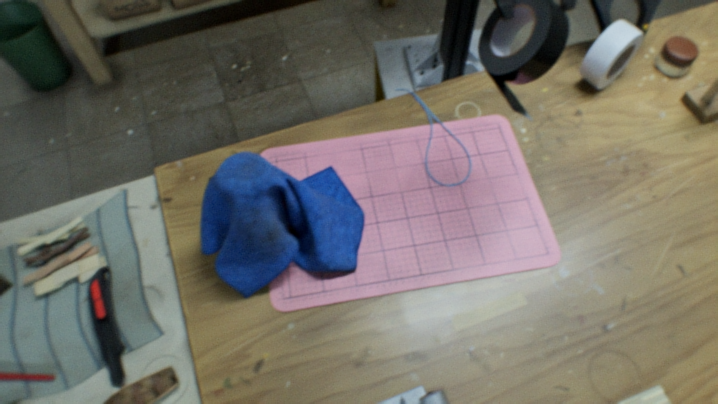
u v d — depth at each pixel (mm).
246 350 726
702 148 892
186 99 2010
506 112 936
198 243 810
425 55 1447
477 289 767
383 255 793
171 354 744
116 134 1928
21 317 772
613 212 830
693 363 709
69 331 760
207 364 717
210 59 2116
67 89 2047
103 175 1836
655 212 829
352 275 777
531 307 753
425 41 1489
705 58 1001
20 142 1917
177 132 1929
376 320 745
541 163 879
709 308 748
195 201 849
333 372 710
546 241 802
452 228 815
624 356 715
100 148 1897
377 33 2182
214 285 775
